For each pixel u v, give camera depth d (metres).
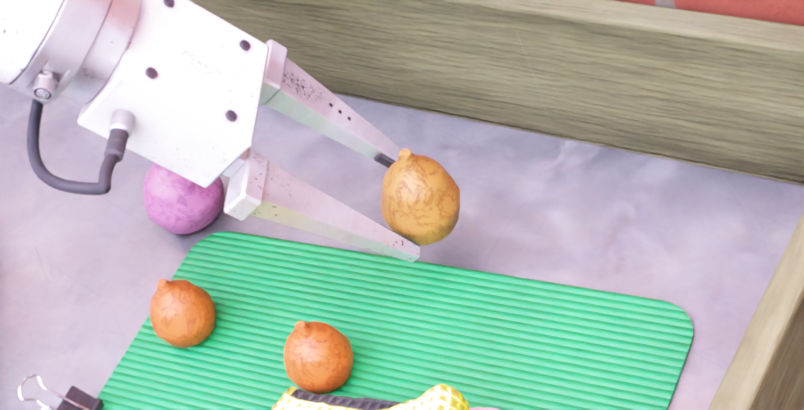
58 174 0.933
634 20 0.711
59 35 0.609
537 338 0.721
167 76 0.641
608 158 0.794
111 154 0.628
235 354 0.775
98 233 0.881
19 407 0.802
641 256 0.740
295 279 0.800
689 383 0.679
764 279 0.706
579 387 0.693
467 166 0.823
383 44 0.834
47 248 0.886
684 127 0.752
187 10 0.669
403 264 0.783
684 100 0.735
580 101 0.780
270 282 0.804
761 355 0.557
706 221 0.742
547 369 0.706
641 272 0.732
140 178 0.905
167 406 0.765
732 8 0.707
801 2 0.680
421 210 0.716
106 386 0.788
